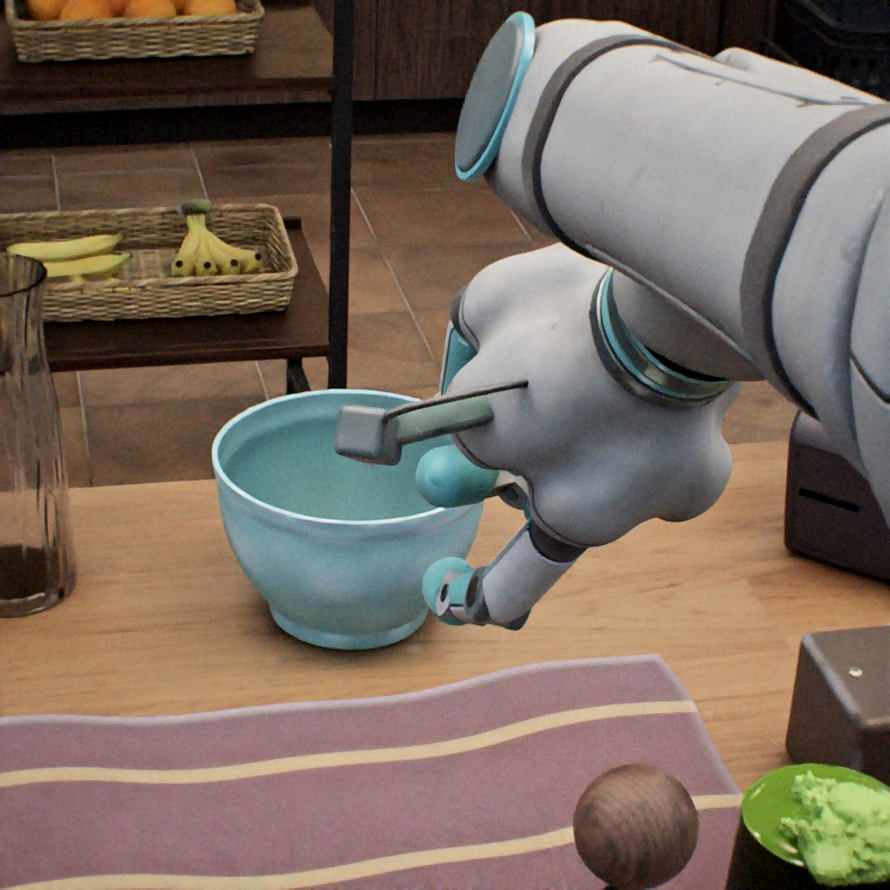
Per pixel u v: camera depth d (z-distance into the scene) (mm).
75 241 3108
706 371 676
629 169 475
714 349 661
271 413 1223
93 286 2921
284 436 1234
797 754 1086
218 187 4433
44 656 1163
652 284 471
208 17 2756
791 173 373
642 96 489
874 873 861
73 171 4493
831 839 867
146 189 4408
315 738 1099
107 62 2767
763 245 374
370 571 1120
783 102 420
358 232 4228
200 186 4435
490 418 727
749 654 1194
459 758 1090
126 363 2875
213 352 2896
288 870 1002
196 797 1050
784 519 1279
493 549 1291
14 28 2735
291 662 1169
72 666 1155
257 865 1004
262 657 1172
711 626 1220
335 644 1175
